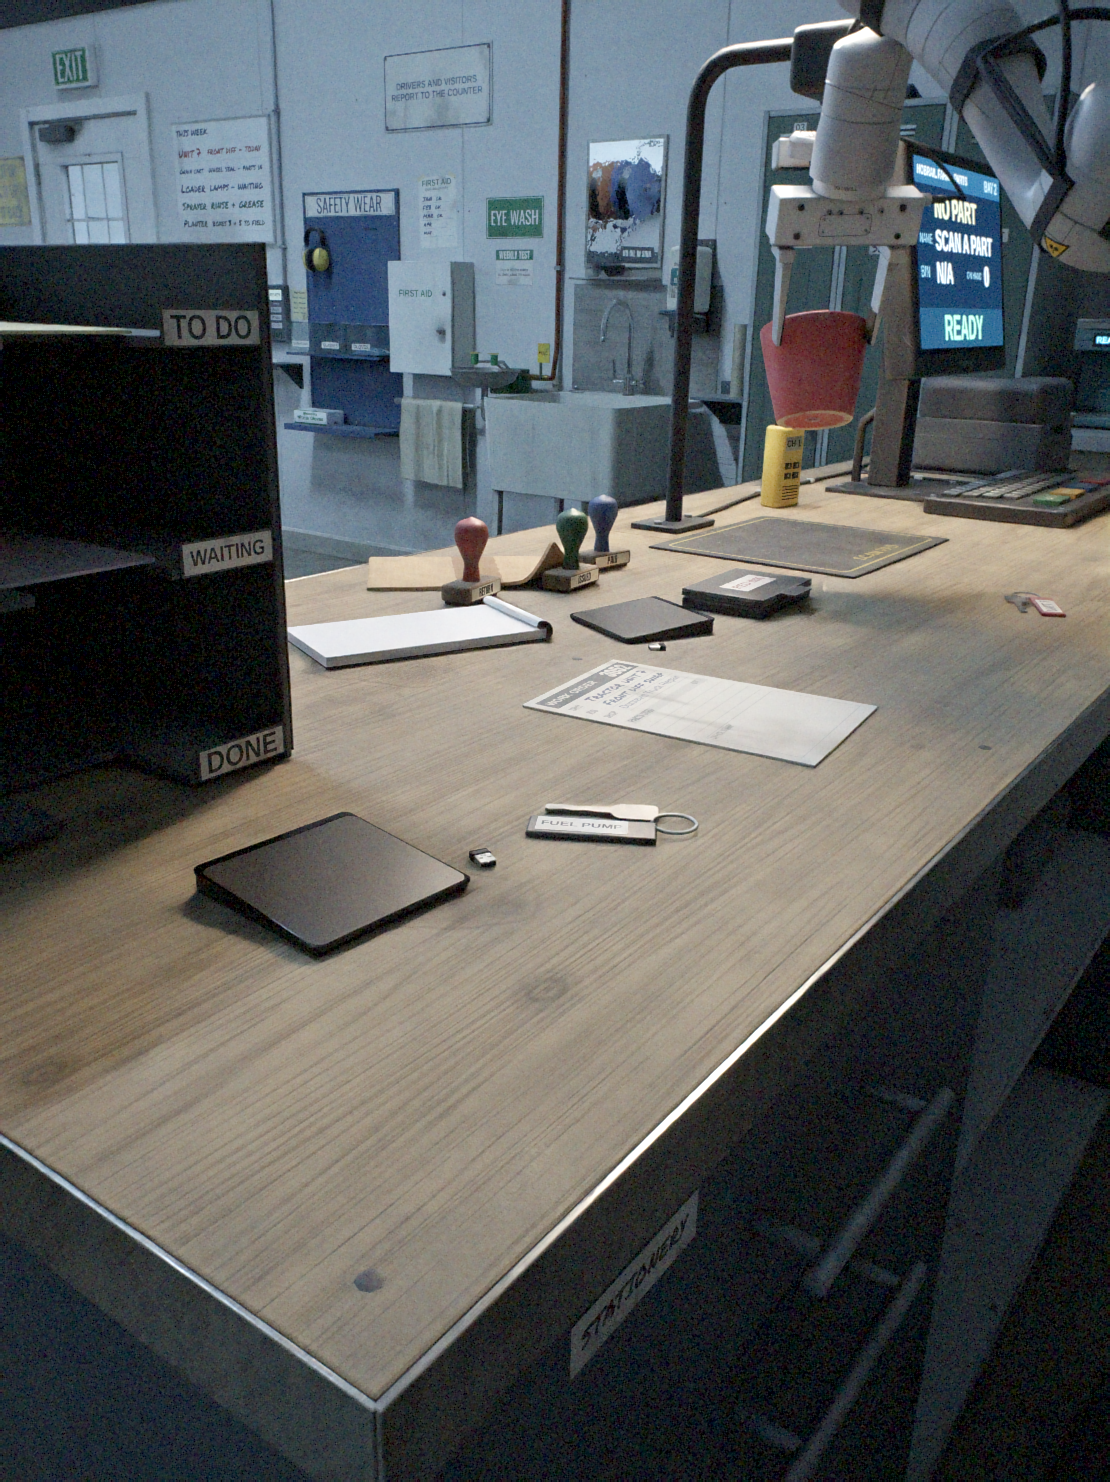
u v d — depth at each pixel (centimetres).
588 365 492.0
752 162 430.5
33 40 643.5
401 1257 36.3
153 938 53.9
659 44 439.6
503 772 73.8
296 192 561.7
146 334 62.7
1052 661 100.1
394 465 569.7
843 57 102.8
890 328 167.0
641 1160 40.9
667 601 112.0
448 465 537.8
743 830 66.4
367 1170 39.9
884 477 191.3
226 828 65.2
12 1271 49.0
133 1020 47.8
